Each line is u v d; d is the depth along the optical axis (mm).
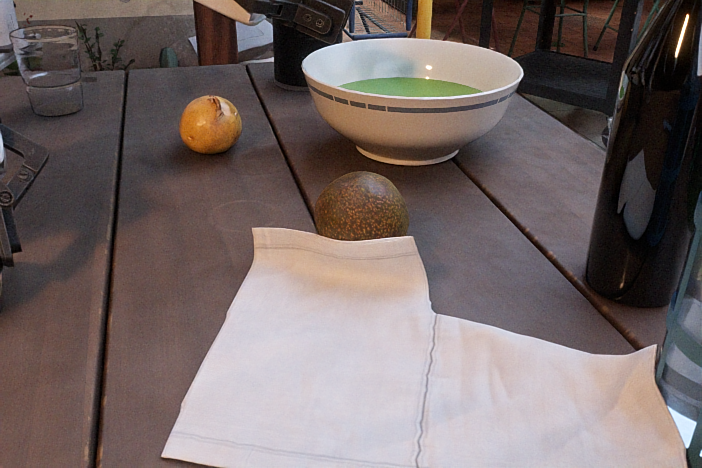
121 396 439
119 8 2844
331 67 835
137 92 980
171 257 588
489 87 823
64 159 768
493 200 701
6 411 426
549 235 631
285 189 708
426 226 643
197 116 749
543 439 404
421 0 978
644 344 493
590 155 799
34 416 423
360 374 455
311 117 899
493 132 860
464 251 604
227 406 429
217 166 757
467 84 851
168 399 437
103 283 554
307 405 430
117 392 442
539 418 420
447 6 5465
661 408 394
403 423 417
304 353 474
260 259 576
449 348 472
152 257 588
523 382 444
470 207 678
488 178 739
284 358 469
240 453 395
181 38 2959
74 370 460
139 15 2876
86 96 962
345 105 698
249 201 683
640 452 391
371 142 721
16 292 539
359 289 544
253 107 931
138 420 421
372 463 390
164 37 2940
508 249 608
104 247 601
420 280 540
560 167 767
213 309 523
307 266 564
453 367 460
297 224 643
